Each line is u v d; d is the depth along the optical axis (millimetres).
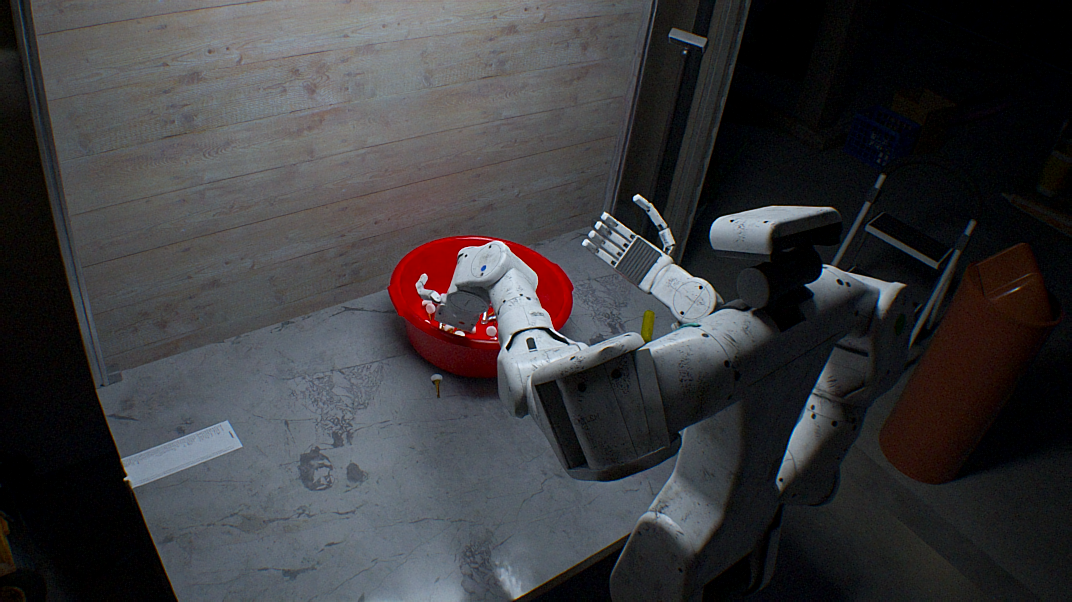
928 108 4882
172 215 1449
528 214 2014
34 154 1746
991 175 4700
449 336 1540
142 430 1444
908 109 4657
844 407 1007
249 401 1537
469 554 1288
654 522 1005
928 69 6509
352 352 1683
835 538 2273
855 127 4843
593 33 1800
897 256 3713
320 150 1560
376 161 1654
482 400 1596
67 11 1144
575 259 2043
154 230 1443
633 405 787
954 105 4714
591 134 1985
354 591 1211
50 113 1214
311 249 1683
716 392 798
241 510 1320
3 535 1644
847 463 2540
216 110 1387
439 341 1586
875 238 3842
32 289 1922
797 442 1054
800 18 5646
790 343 855
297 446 1453
